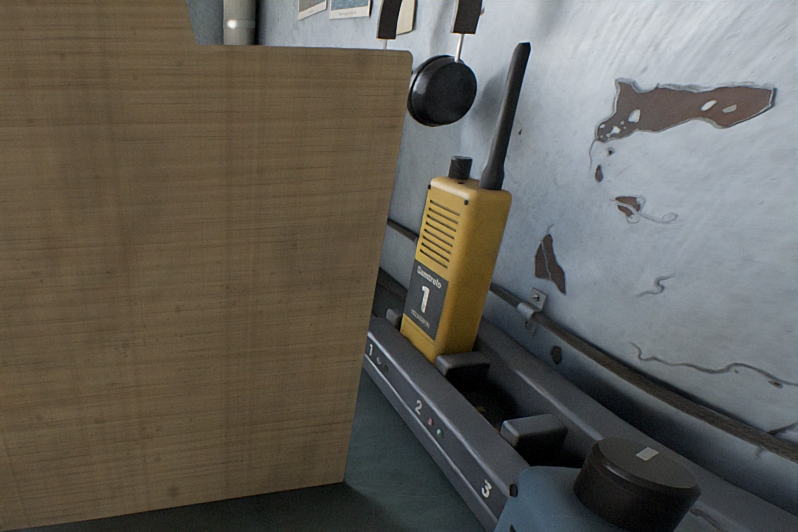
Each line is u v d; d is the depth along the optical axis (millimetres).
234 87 198
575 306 360
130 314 236
